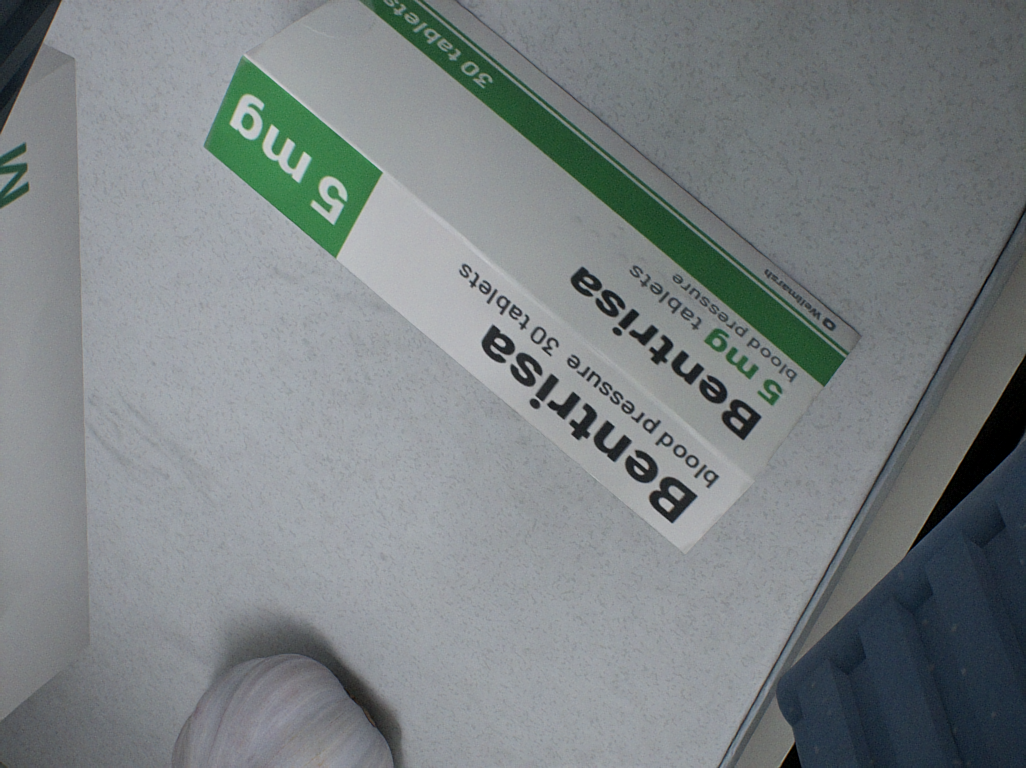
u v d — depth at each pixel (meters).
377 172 0.265
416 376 0.351
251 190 0.347
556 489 0.347
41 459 0.408
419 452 0.362
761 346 0.278
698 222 0.289
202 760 0.393
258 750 0.388
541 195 0.276
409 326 0.344
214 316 0.373
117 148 0.360
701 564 0.338
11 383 0.384
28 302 0.375
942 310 0.281
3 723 0.518
